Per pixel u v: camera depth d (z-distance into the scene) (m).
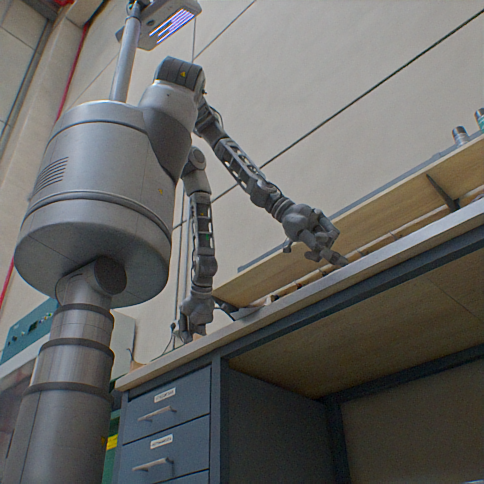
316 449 1.787
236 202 3.144
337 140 2.697
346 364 1.744
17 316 5.169
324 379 1.848
